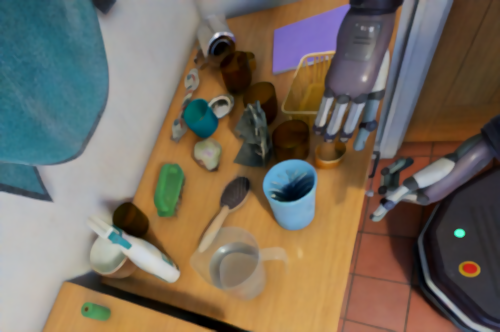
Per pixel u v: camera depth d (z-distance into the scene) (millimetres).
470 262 873
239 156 750
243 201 687
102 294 636
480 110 1075
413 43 865
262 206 676
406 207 1227
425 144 1281
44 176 618
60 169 648
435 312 1067
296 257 602
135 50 777
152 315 563
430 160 1252
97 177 743
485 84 988
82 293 660
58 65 485
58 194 654
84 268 760
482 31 858
